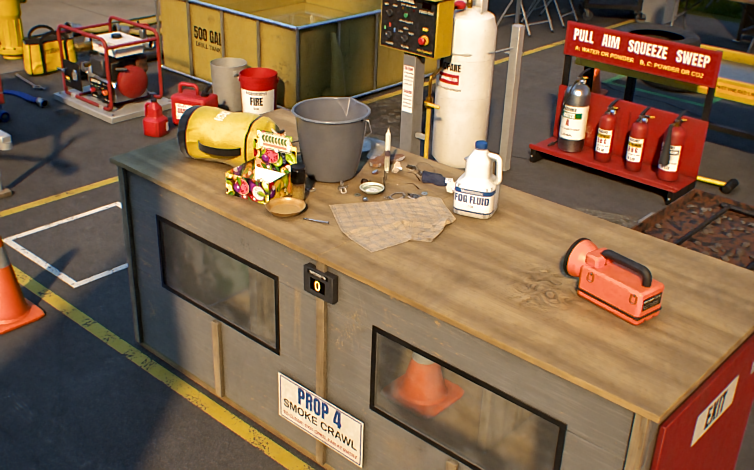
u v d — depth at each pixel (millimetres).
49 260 4815
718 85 6017
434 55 5447
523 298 2765
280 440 3543
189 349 3818
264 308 3442
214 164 3668
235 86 7026
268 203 3289
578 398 2451
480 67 5696
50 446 3467
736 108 7629
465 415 3676
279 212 3261
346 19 7086
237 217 3223
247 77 6710
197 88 6680
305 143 3457
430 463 2968
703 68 5601
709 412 2643
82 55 8461
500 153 6145
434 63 8183
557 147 6310
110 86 6747
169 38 7920
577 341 2555
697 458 2717
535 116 7264
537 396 2550
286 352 3333
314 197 3402
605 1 10558
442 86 5813
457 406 3728
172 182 3488
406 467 3062
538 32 9886
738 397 2857
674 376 2414
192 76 7821
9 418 3611
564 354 2493
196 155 3651
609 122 5949
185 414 3670
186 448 3482
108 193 5627
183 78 7898
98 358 4008
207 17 7464
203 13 7483
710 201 5155
